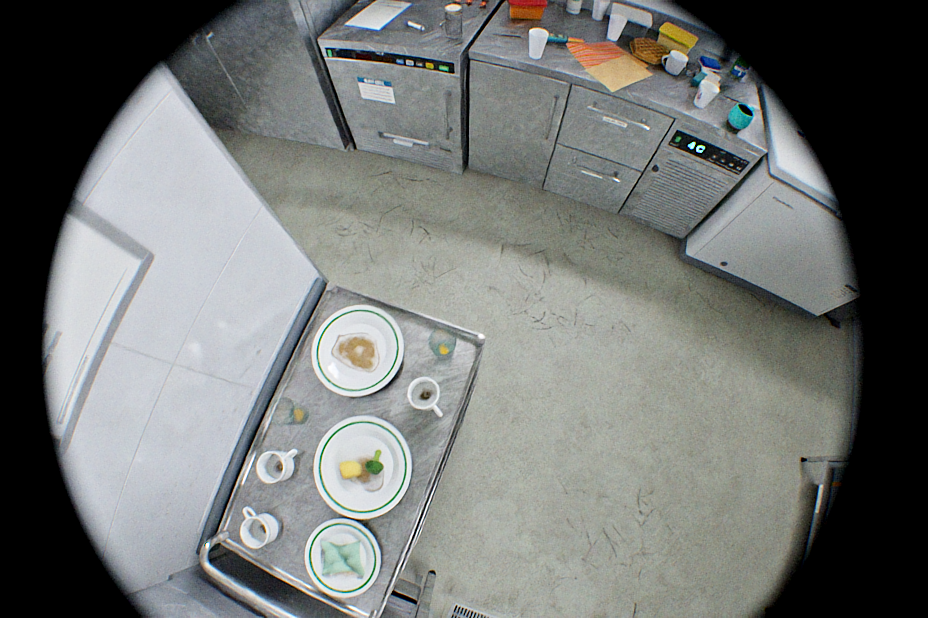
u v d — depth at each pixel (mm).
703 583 1460
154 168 422
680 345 1803
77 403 396
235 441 854
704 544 1515
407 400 917
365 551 811
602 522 1576
